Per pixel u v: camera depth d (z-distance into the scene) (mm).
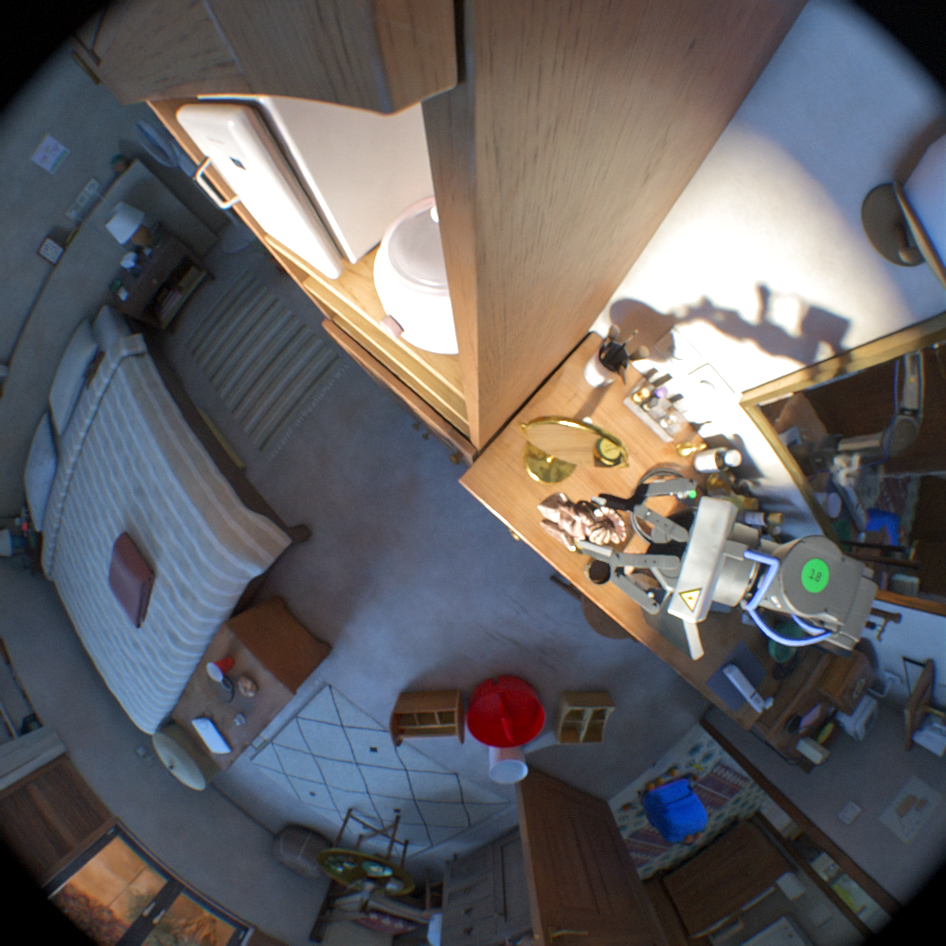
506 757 1219
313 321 1499
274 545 1068
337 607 1442
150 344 1248
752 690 645
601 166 108
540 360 453
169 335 1497
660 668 1436
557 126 67
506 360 282
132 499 925
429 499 1466
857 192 103
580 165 97
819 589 149
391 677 1429
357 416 1479
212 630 1009
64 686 817
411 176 296
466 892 953
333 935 641
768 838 1018
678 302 467
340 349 1493
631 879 731
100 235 715
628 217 211
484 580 1453
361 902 880
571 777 1404
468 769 1406
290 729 1397
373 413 1480
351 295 369
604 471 713
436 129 57
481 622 1445
